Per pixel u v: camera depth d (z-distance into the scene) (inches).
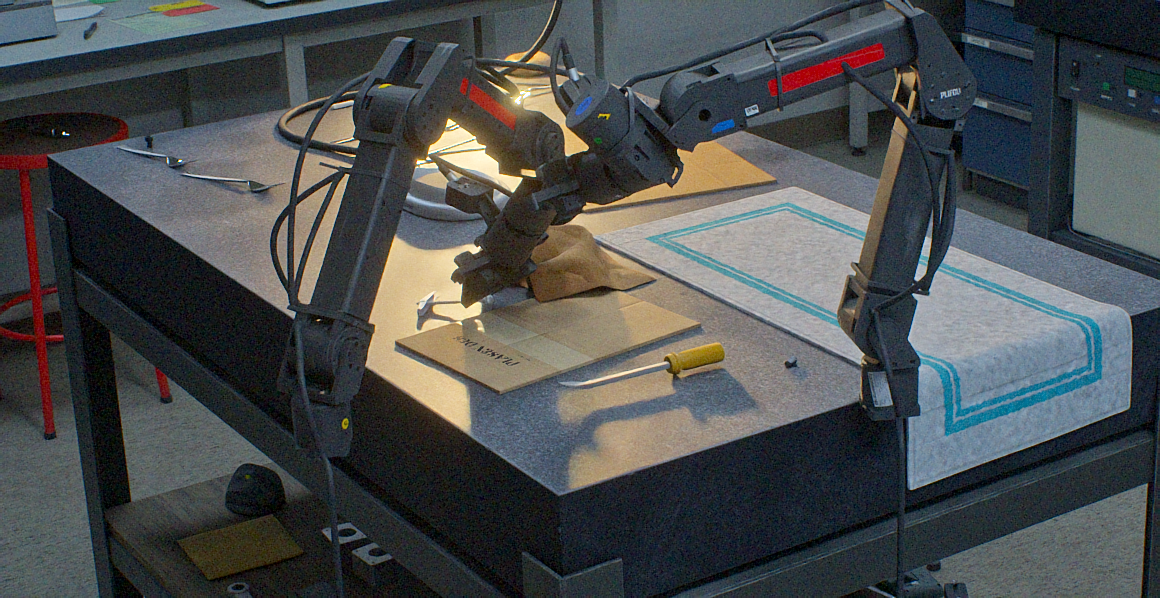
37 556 163.26
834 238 110.25
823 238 110.31
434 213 115.99
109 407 138.47
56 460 179.83
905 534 94.68
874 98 251.73
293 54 186.07
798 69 82.81
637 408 91.05
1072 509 100.43
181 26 180.91
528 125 95.48
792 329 98.50
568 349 97.26
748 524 89.47
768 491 89.56
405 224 115.65
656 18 240.38
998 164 230.70
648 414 90.41
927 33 82.70
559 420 90.18
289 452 106.95
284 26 182.68
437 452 92.20
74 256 130.99
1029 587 152.63
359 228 87.39
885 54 83.33
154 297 119.75
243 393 111.90
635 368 95.25
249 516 138.17
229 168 126.85
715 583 90.36
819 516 91.62
